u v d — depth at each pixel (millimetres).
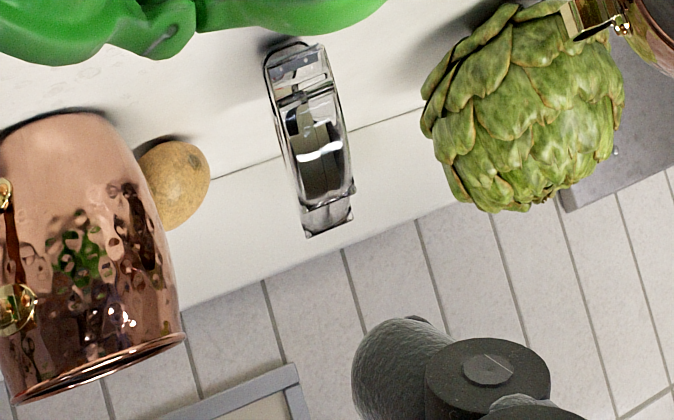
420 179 582
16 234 285
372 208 567
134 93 332
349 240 558
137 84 324
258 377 529
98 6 134
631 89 652
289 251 544
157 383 522
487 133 401
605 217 645
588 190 619
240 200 542
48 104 302
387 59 440
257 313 550
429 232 598
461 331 590
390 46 420
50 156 296
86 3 128
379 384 145
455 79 405
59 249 285
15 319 279
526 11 392
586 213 641
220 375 535
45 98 295
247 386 525
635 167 638
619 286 637
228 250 533
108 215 298
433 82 423
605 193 624
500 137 393
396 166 578
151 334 301
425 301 586
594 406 609
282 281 559
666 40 265
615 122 423
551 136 390
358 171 569
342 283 571
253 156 528
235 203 540
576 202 614
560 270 623
